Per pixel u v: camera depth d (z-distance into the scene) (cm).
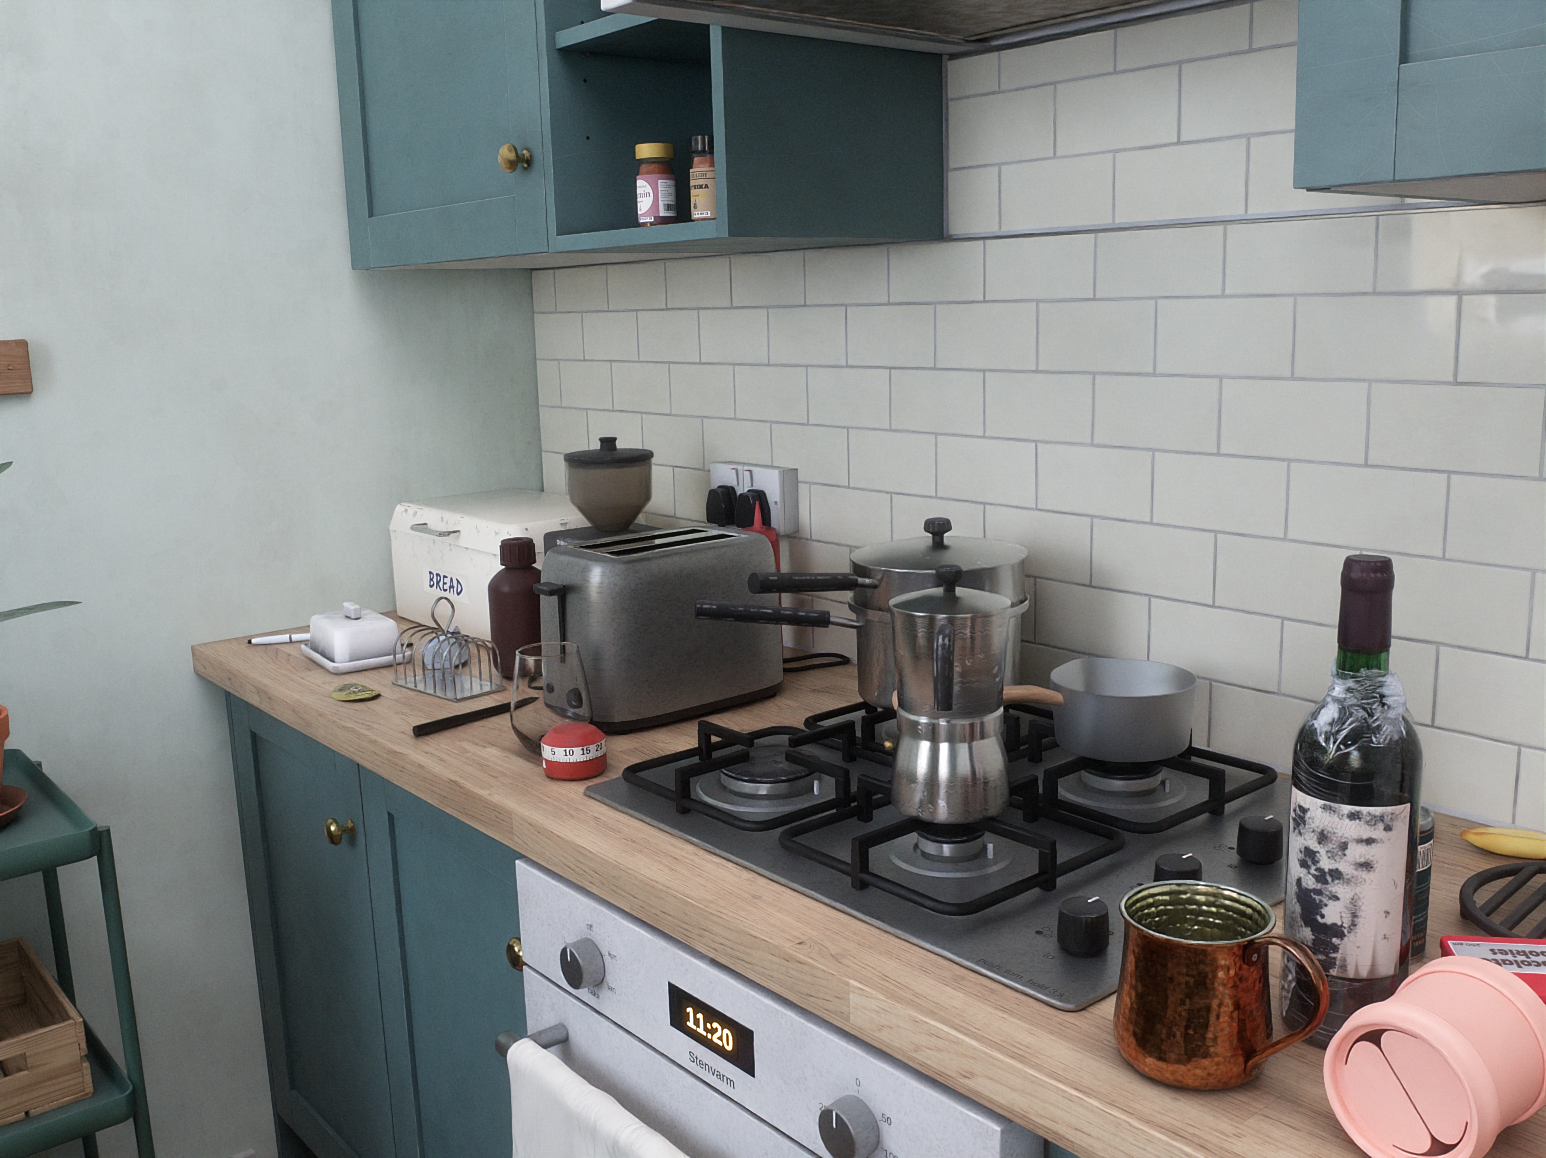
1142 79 135.7
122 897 198.7
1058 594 153.2
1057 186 145.3
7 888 188.6
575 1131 116.1
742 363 189.2
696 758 142.3
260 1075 215.6
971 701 109.4
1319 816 82.8
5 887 188.4
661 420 205.4
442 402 220.7
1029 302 150.4
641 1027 118.1
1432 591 121.1
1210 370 134.8
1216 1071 80.0
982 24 139.1
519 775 140.4
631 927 116.9
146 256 189.6
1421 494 120.6
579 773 137.9
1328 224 123.5
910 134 152.3
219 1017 210.2
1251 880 108.8
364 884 172.9
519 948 136.5
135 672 195.9
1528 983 82.4
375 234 198.3
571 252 165.2
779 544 180.4
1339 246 123.0
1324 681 130.3
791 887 111.2
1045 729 136.1
